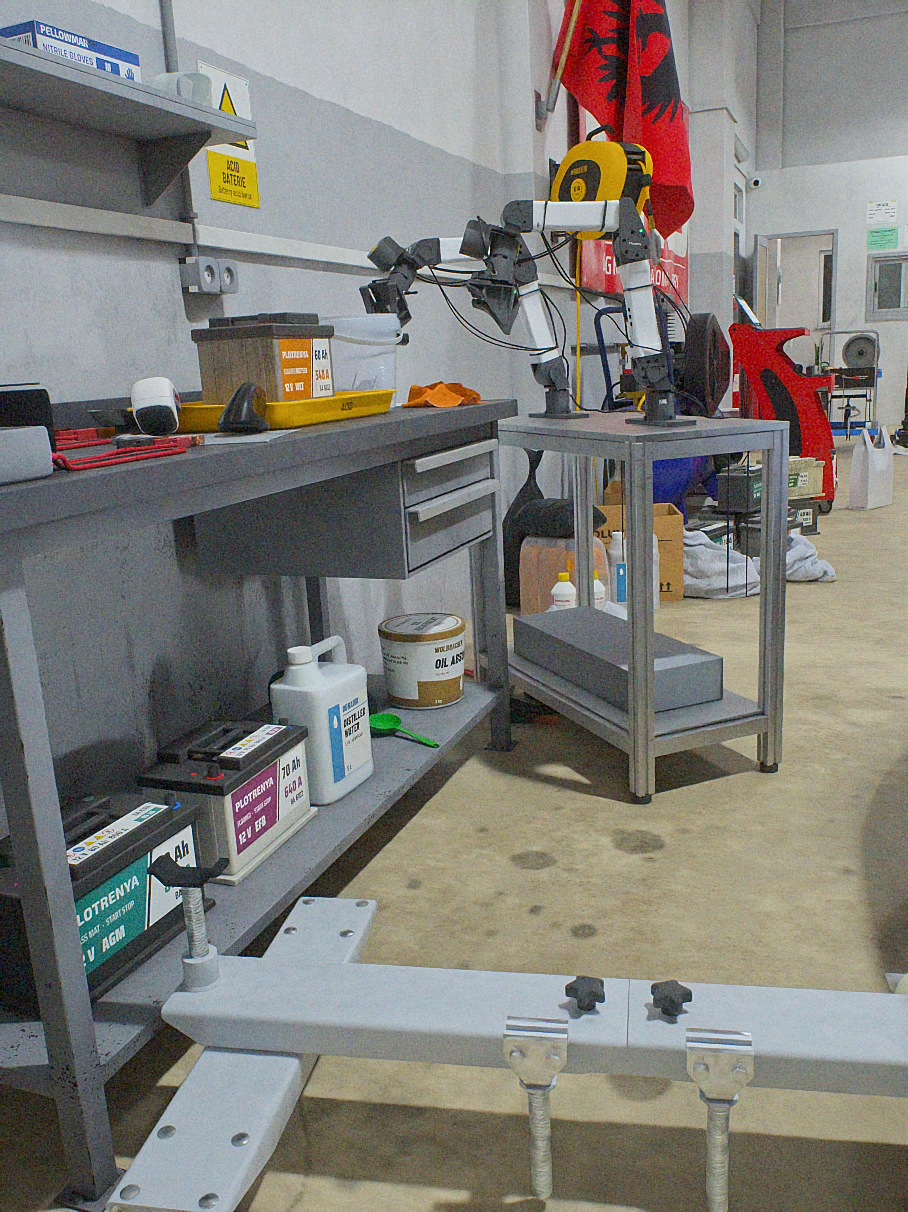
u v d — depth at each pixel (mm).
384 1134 1310
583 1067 1170
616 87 4113
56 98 1694
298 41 2587
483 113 3794
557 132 4251
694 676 2355
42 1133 1343
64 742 1925
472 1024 1199
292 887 1622
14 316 1772
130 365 2054
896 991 1417
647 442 2042
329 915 1548
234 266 2282
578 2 3935
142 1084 1426
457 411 2071
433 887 1919
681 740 2224
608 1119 1315
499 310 2116
